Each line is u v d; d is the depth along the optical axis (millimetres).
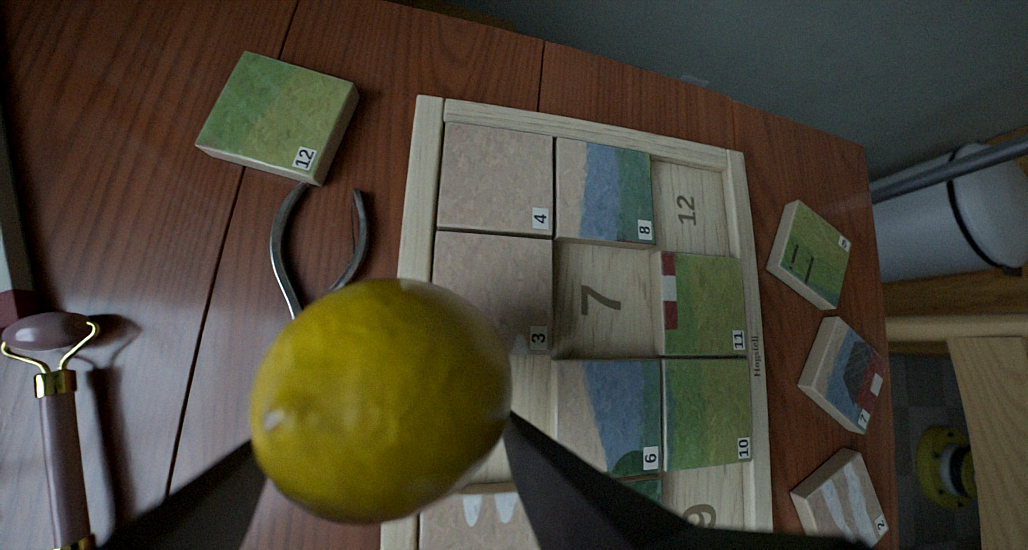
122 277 129
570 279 167
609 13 544
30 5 135
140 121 139
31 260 122
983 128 671
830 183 230
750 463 166
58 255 124
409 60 172
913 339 333
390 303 62
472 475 68
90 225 129
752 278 183
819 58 572
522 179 158
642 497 60
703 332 166
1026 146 293
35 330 106
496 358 74
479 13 506
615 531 52
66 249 125
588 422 146
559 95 189
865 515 178
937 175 362
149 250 132
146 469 120
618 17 550
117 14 143
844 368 191
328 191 153
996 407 277
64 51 136
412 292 68
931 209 581
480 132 157
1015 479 263
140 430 122
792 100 681
